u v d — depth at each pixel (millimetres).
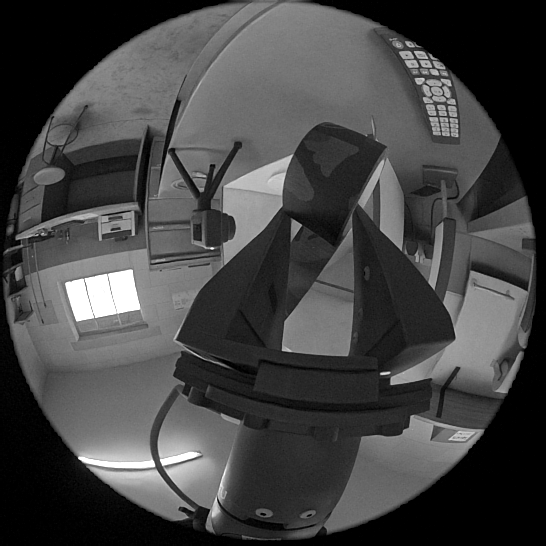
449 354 309
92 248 1064
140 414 857
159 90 416
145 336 1628
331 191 55
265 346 70
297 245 120
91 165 780
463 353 252
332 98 111
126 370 1343
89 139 443
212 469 556
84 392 636
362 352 60
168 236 1334
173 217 1325
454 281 335
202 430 934
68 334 812
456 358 276
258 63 66
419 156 167
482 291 212
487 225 119
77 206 786
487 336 162
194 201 1420
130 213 1001
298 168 58
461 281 308
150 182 1093
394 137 150
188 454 607
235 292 52
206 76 75
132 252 1421
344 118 147
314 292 789
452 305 341
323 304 658
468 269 280
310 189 60
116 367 1310
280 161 332
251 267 59
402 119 101
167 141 526
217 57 51
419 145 136
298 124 182
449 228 165
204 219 255
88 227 981
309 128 190
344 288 627
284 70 76
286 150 279
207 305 50
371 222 63
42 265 502
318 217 66
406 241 455
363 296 68
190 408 1150
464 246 287
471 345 226
